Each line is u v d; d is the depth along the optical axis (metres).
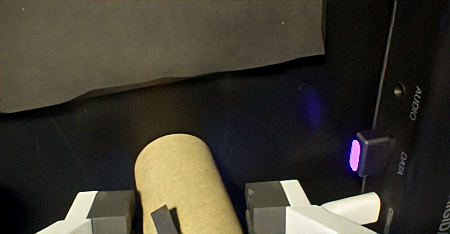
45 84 0.112
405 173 0.137
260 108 0.142
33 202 0.137
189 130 0.139
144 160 0.132
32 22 0.103
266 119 0.145
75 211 0.108
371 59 0.143
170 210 0.110
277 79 0.138
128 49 0.113
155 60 0.117
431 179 0.135
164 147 0.131
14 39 0.104
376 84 0.149
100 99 0.125
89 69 0.113
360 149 0.138
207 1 0.112
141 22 0.110
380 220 0.157
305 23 0.122
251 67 0.126
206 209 0.109
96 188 0.141
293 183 0.120
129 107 0.129
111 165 0.138
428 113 0.123
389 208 0.150
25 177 0.132
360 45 0.139
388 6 0.135
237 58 0.123
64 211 0.142
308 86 0.142
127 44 0.112
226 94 0.136
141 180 0.128
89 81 0.115
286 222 0.109
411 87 0.127
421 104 0.124
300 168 0.160
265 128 0.146
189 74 0.122
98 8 0.106
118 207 0.110
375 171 0.143
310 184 0.166
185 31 0.114
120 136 0.133
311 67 0.139
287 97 0.142
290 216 0.107
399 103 0.134
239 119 0.142
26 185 0.134
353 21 0.134
